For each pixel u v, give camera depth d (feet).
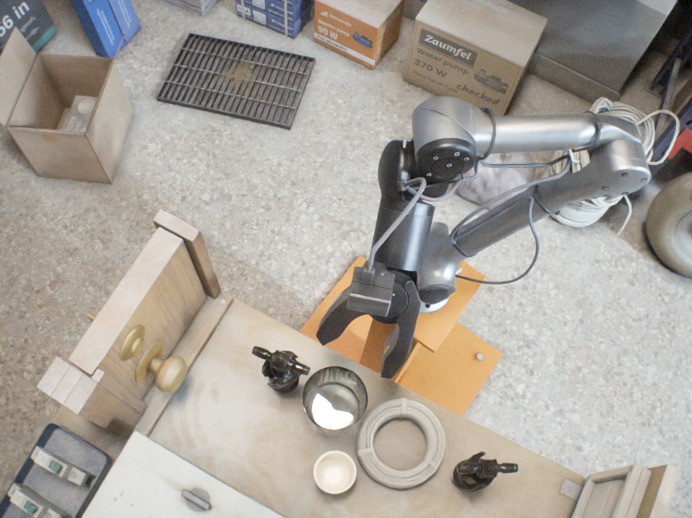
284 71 6.657
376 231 2.392
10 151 6.101
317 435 2.800
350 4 6.305
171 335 2.735
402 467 2.769
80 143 5.370
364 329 5.585
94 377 2.127
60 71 5.759
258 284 5.723
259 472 2.713
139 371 2.524
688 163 6.693
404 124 6.562
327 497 2.692
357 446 2.705
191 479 2.280
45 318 5.426
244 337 2.959
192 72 6.652
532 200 2.557
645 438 5.390
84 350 2.170
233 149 6.284
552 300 5.877
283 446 2.768
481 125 2.116
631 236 6.234
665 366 5.687
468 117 2.115
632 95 7.024
